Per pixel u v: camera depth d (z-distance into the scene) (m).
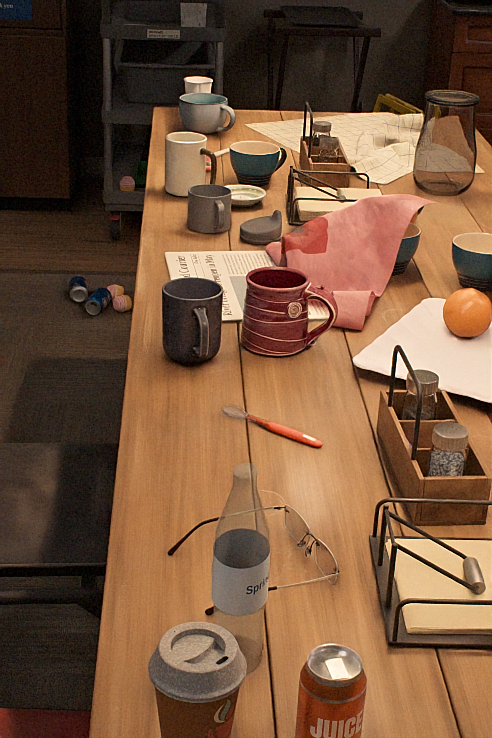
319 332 1.713
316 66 5.401
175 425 1.512
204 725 0.927
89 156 5.532
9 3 4.697
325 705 0.944
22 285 4.343
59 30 4.750
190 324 1.634
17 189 5.003
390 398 1.445
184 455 1.445
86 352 3.852
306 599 1.196
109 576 1.217
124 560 1.244
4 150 4.929
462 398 1.615
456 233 2.232
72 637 2.562
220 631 0.949
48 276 4.433
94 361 3.795
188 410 1.551
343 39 5.355
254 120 2.939
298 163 2.612
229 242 2.147
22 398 3.546
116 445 2.023
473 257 1.928
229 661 0.917
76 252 4.673
